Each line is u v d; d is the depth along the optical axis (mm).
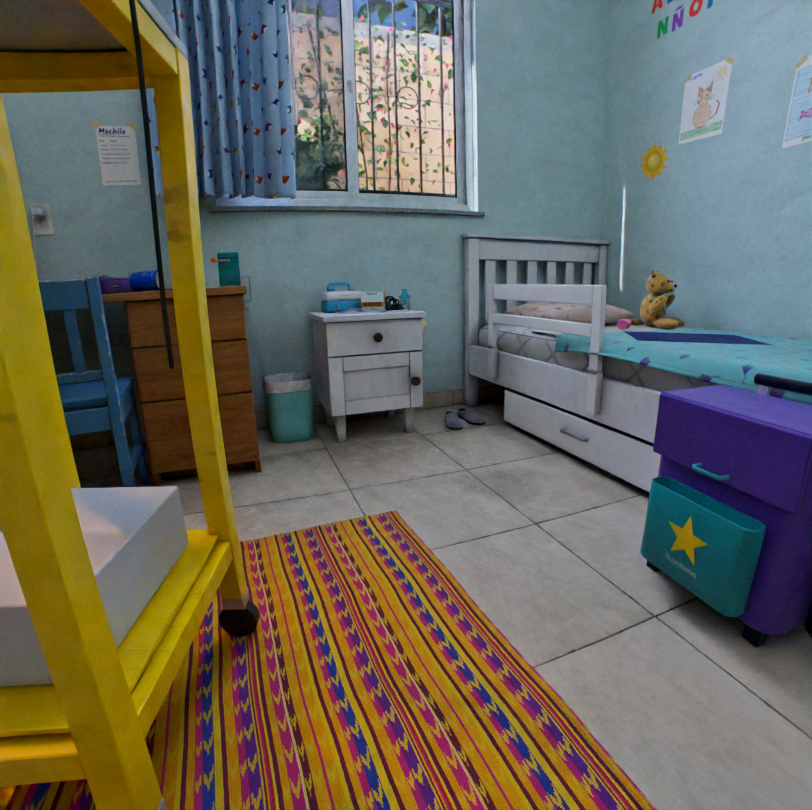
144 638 479
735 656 677
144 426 1361
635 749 543
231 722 600
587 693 635
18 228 585
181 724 594
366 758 549
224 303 1346
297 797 500
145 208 1649
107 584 454
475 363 2157
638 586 874
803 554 627
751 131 1569
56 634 323
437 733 584
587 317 1947
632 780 505
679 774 508
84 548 341
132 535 515
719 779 500
